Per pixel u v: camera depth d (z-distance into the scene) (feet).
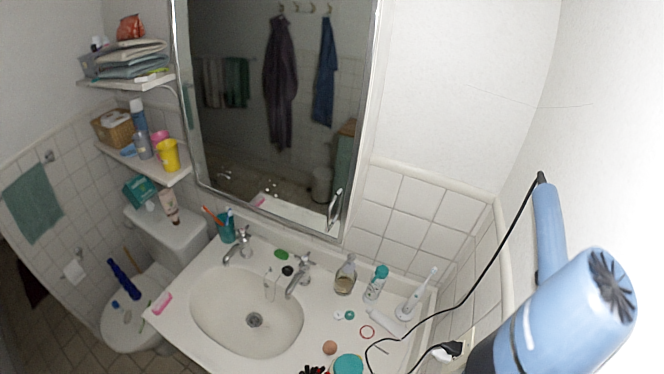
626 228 0.338
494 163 1.499
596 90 0.538
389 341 2.177
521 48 1.027
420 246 2.186
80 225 3.156
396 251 2.348
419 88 1.496
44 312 3.711
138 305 3.386
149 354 3.873
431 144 1.664
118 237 4.000
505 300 0.975
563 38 0.769
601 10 0.370
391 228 2.227
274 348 2.497
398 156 1.833
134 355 3.764
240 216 3.059
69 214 2.918
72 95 2.472
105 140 2.785
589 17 0.479
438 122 1.557
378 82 1.373
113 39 2.495
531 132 1.207
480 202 1.697
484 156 1.513
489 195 1.610
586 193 0.595
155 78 1.804
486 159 1.516
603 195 0.486
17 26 1.178
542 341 0.338
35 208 2.160
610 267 0.314
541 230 0.617
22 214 1.952
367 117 1.363
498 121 1.345
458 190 1.717
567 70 0.771
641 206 0.281
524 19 0.918
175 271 3.809
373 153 1.904
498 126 1.361
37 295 3.926
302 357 2.047
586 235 0.546
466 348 1.155
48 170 2.420
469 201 1.740
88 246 3.367
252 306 2.907
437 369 1.425
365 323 2.339
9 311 3.160
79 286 3.225
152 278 3.865
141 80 1.746
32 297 3.817
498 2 0.948
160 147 2.356
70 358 3.159
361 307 2.483
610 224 0.422
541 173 0.764
